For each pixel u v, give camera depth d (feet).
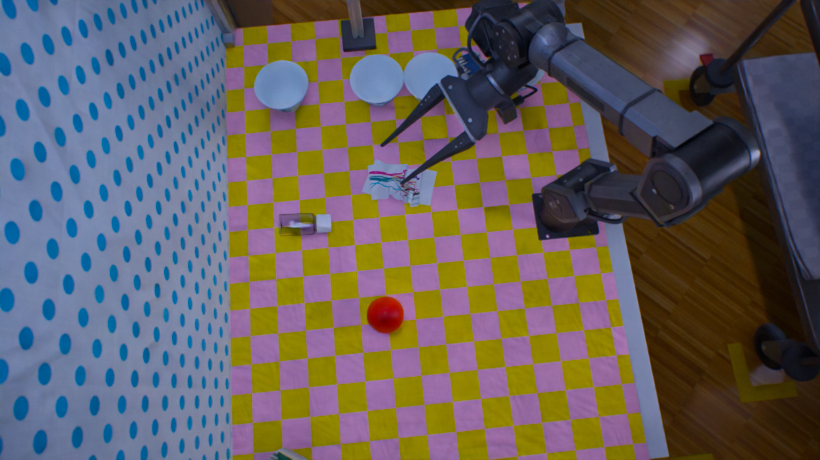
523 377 2.970
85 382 1.665
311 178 3.259
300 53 3.468
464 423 2.912
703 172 1.777
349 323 3.046
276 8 6.448
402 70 3.436
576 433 2.898
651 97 1.956
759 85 5.169
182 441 2.297
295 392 2.955
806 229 4.815
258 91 3.186
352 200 3.224
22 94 1.508
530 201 3.219
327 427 2.910
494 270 3.117
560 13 2.313
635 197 2.098
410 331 3.033
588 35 6.343
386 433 2.901
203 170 2.864
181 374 2.352
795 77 5.179
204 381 2.599
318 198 3.228
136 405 1.952
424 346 3.013
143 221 2.142
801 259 4.761
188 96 2.754
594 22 6.386
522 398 2.943
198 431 2.472
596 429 2.902
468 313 3.057
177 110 2.594
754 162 1.832
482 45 2.618
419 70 3.295
